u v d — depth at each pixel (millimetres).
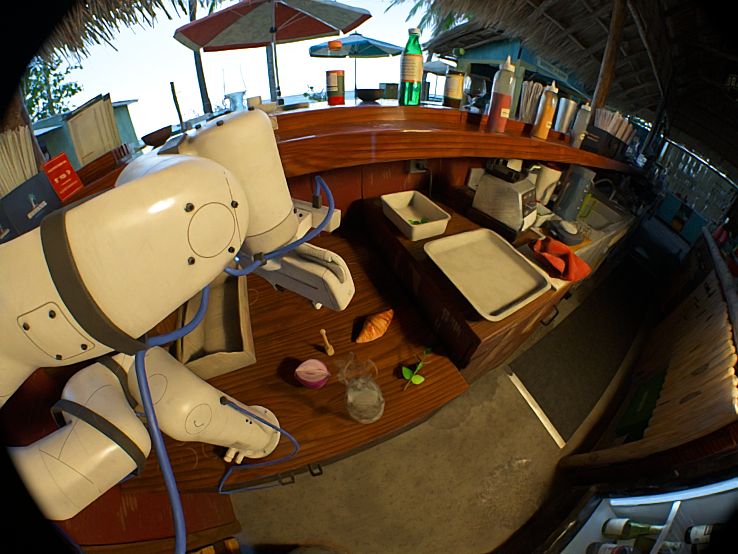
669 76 831
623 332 1319
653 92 1540
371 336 583
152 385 178
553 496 650
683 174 2828
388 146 384
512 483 739
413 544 571
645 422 577
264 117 140
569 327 1375
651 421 438
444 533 602
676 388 434
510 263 643
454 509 681
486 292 556
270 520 591
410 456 868
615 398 962
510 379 1136
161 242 72
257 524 563
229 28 1351
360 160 381
